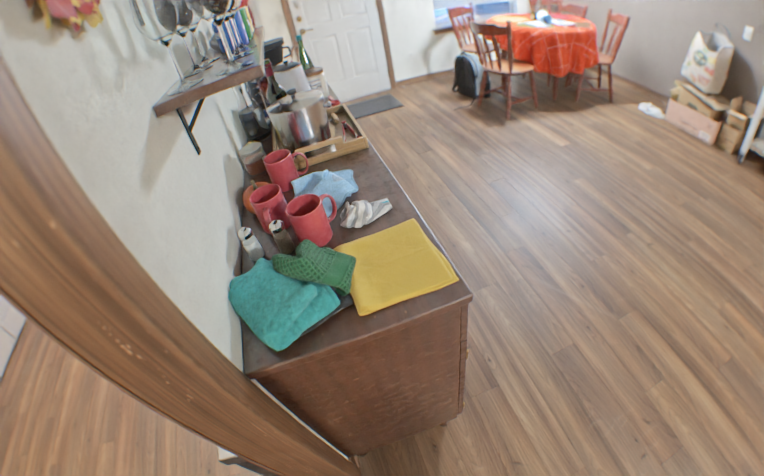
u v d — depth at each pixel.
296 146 1.025
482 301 1.571
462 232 1.932
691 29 2.188
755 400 0.881
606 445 0.985
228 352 0.531
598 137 2.467
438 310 0.595
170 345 0.357
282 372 0.595
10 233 0.211
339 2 3.127
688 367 1.089
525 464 1.015
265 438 0.596
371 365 0.671
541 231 1.829
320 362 0.609
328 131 1.064
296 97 0.997
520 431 1.107
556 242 1.749
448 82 3.811
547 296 1.517
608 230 1.737
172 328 0.366
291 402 0.680
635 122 2.581
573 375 1.215
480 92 3.029
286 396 0.657
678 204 1.770
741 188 1.751
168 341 0.353
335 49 3.439
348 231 0.783
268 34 3.116
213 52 0.888
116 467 1.148
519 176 2.234
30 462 1.131
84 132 0.301
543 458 1.015
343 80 3.692
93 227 0.269
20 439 1.231
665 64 2.639
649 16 2.555
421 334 0.652
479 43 2.633
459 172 2.376
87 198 0.269
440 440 1.144
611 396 1.111
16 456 1.149
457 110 3.166
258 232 0.840
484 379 1.291
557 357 1.289
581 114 2.796
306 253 0.603
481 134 2.741
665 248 1.557
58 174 0.231
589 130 2.566
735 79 1.981
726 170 1.916
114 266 0.291
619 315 1.355
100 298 0.288
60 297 0.269
